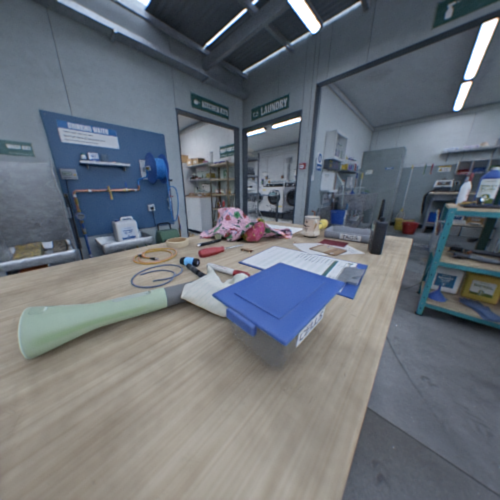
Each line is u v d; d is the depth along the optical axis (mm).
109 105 2082
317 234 854
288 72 2725
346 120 3519
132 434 175
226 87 2965
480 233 1536
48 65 1718
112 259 629
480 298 1452
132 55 2139
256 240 779
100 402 202
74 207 2029
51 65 1731
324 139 3011
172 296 347
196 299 334
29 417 189
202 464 155
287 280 303
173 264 566
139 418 187
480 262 1303
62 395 210
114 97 2099
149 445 167
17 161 1700
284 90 2822
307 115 2668
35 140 1751
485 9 1530
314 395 205
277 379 223
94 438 173
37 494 141
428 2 1721
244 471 151
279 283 293
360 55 2131
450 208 1279
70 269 553
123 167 2249
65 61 1787
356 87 2989
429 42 1810
